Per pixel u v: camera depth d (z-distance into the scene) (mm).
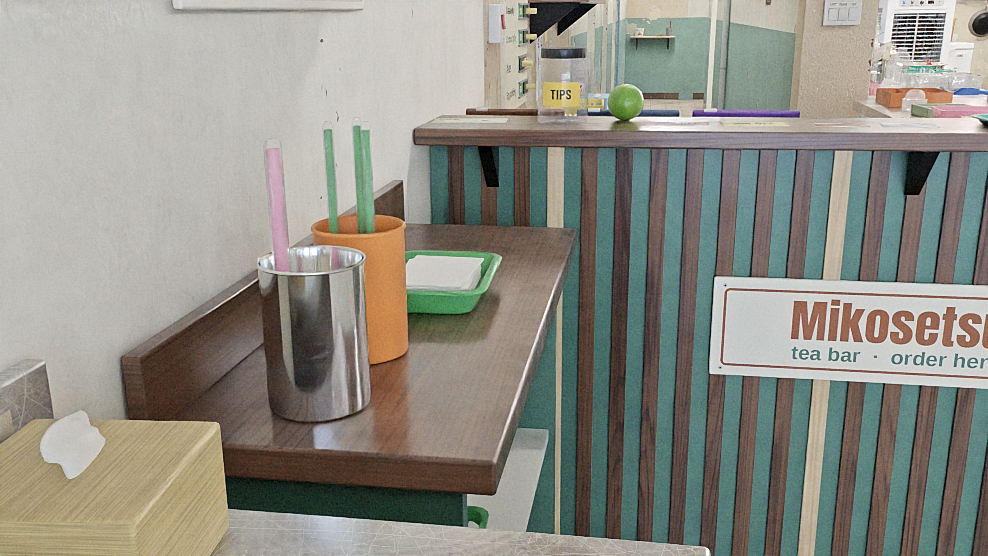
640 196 1688
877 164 1601
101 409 714
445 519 747
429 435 749
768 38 5723
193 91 837
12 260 609
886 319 1663
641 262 1722
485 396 823
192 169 840
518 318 1031
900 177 1608
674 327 1746
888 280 1659
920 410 1708
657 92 13661
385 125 1444
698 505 1839
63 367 666
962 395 1688
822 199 1639
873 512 1777
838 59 4419
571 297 1763
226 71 900
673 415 1795
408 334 983
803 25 4406
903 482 1758
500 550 571
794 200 1640
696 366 1761
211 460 564
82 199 680
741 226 1674
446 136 1597
